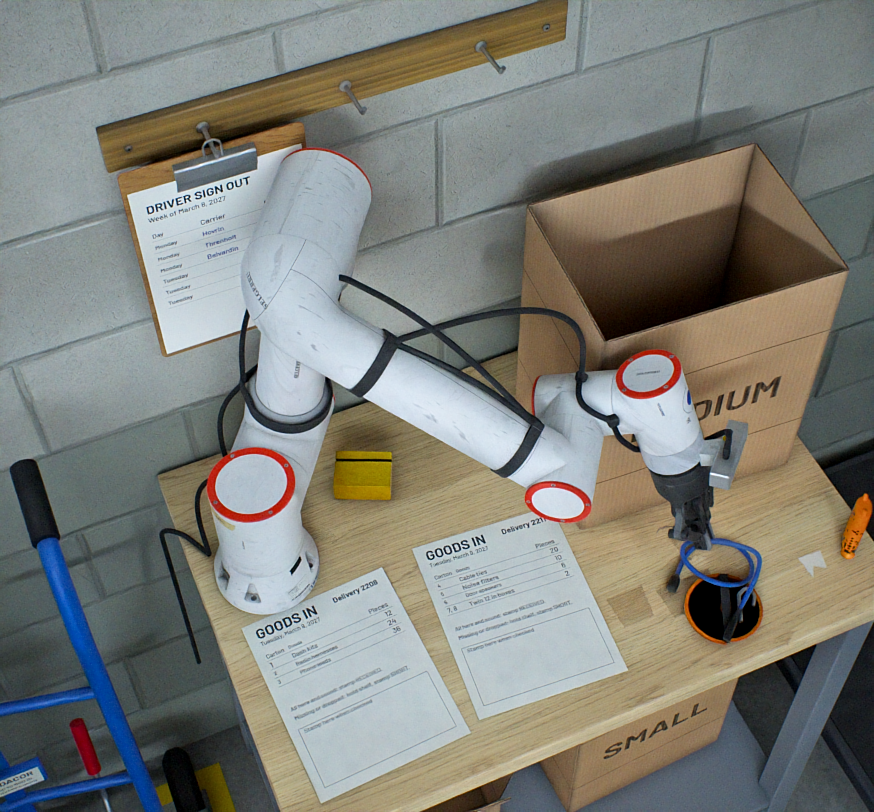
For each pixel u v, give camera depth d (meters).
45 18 1.507
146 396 2.016
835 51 2.072
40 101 1.580
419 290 2.088
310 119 1.760
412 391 1.593
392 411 1.616
